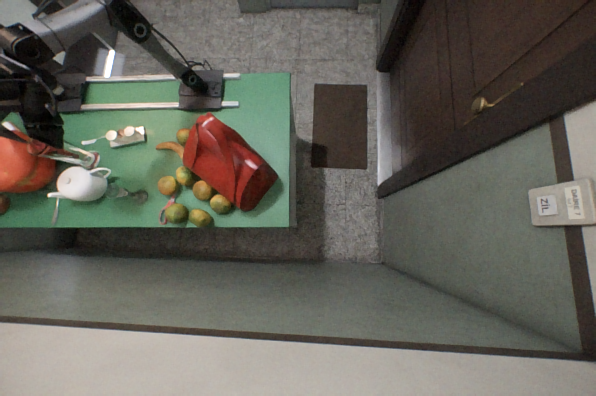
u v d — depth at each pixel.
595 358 0.405
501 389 0.312
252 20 2.043
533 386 0.321
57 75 1.098
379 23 1.895
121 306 0.559
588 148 0.427
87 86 1.112
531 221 0.532
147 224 0.985
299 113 1.875
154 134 1.055
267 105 1.058
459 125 0.956
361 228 1.700
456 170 0.817
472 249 0.722
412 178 1.138
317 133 1.834
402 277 1.111
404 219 1.258
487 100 0.805
